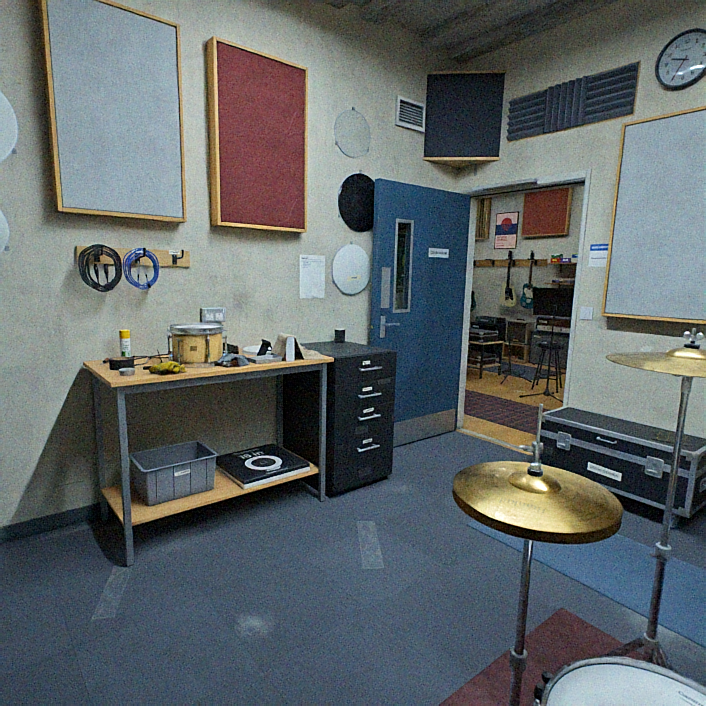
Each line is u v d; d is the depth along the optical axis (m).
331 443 2.963
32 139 2.307
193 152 2.777
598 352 3.373
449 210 3.934
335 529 2.673
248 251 3.076
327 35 3.204
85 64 2.318
